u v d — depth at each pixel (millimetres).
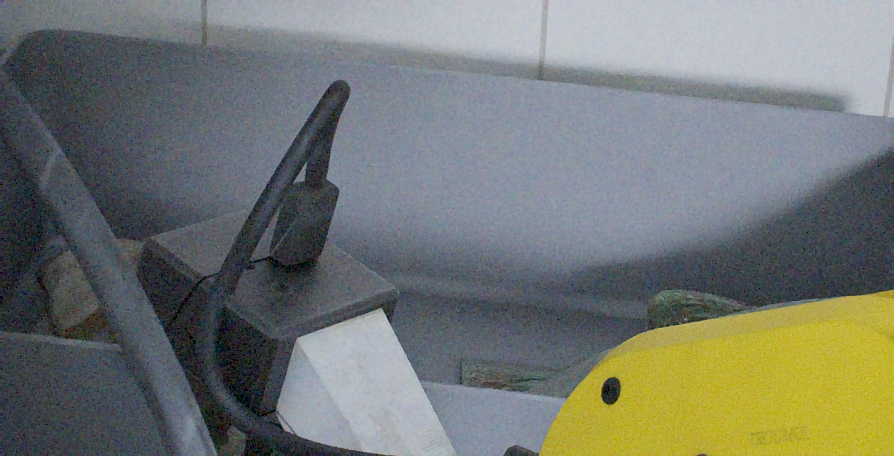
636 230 941
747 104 914
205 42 1006
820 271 938
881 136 912
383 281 504
